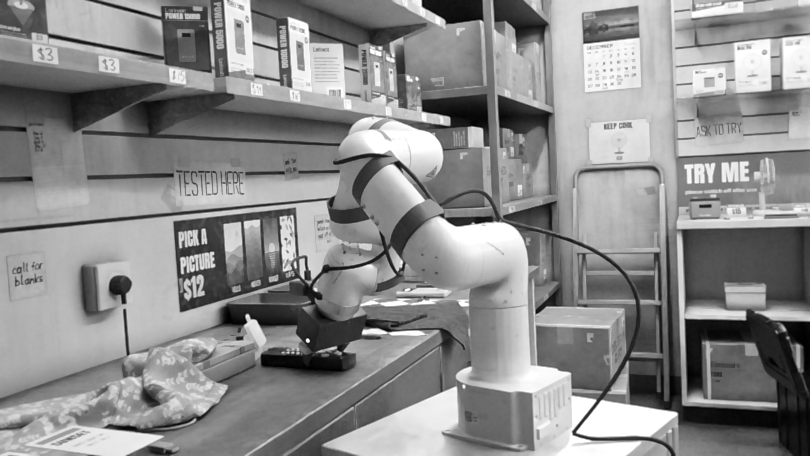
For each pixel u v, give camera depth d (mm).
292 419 1008
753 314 2783
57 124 1305
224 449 906
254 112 1857
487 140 3109
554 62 3619
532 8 3218
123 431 902
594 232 3610
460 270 894
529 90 3387
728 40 3310
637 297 960
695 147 3394
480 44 2641
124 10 1484
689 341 3469
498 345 965
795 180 3257
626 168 3532
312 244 2163
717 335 3244
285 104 1710
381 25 2490
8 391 1206
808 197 3243
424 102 2763
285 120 2029
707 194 3394
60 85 1234
